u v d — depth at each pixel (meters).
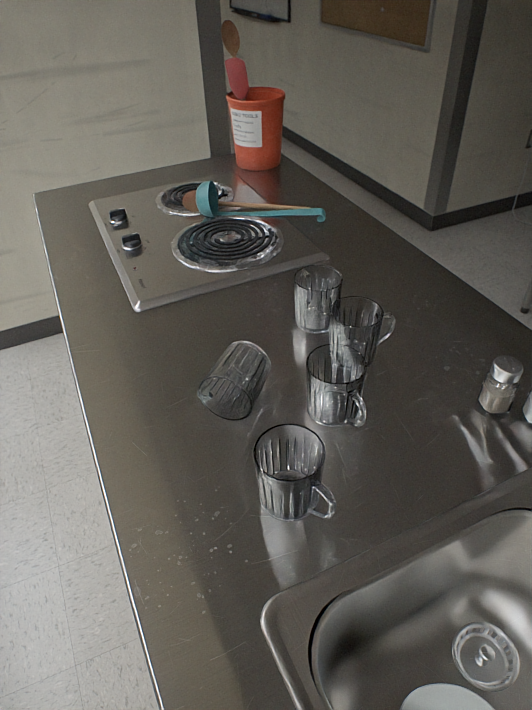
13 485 1.714
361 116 3.281
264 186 1.318
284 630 0.491
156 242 1.077
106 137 1.932
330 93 3.527
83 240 1.123
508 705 0.589
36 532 1.576
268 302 0.918
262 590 0.524
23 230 2.007
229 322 0.876
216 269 0.979
